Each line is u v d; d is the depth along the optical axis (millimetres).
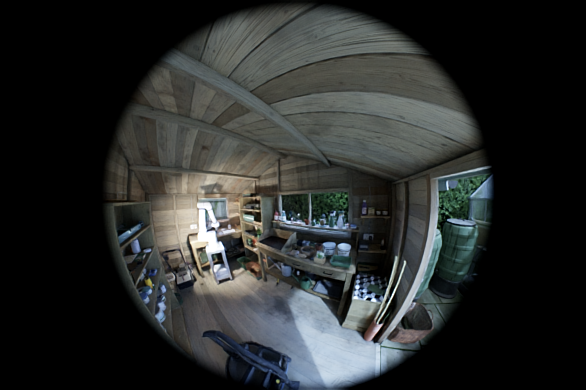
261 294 1282
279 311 979
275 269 1748
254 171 2158
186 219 1609
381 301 521
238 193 2882
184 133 673
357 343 412
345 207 1906
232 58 133
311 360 328
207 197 2068
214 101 370
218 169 1560
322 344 487
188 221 1646
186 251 1483
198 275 1329
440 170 243
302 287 1243
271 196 2050
